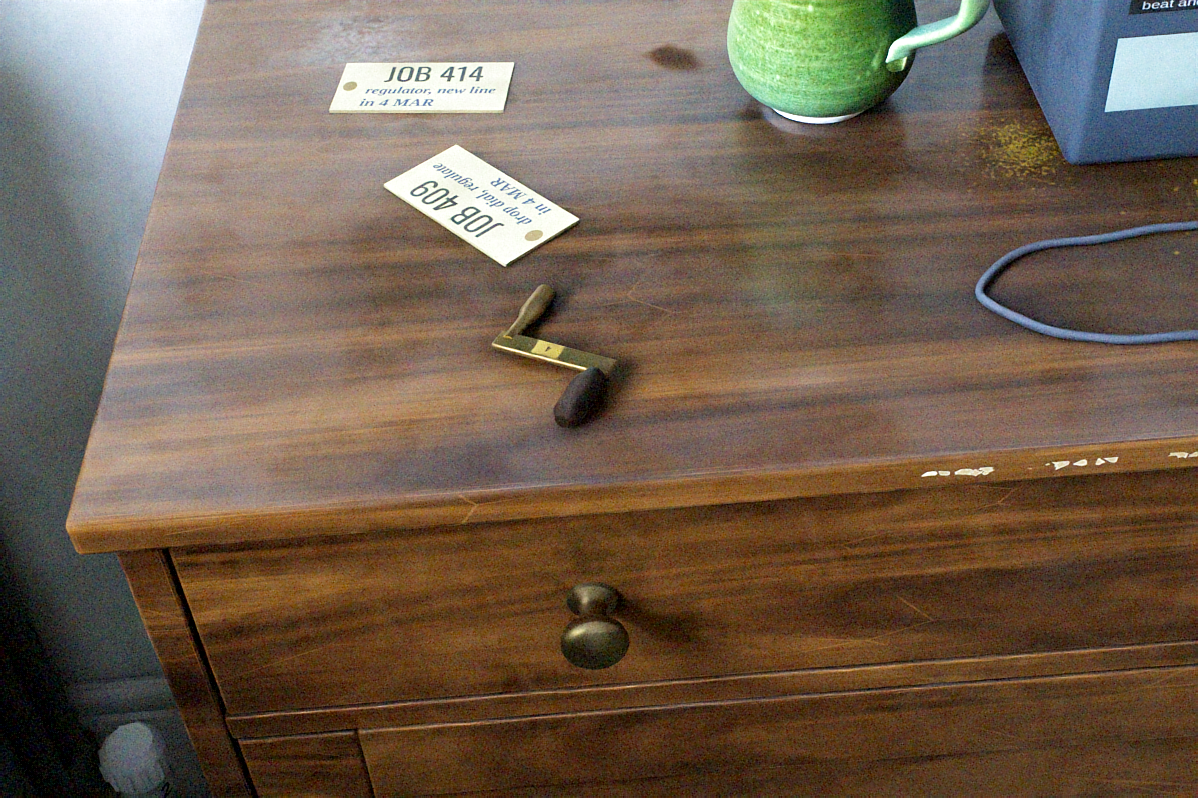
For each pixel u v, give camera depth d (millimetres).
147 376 661
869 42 722
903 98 780
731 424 619
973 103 773
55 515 1218
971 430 608
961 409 617
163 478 616
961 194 719
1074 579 670
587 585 655
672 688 708
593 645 638
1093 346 639
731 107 783
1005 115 763
